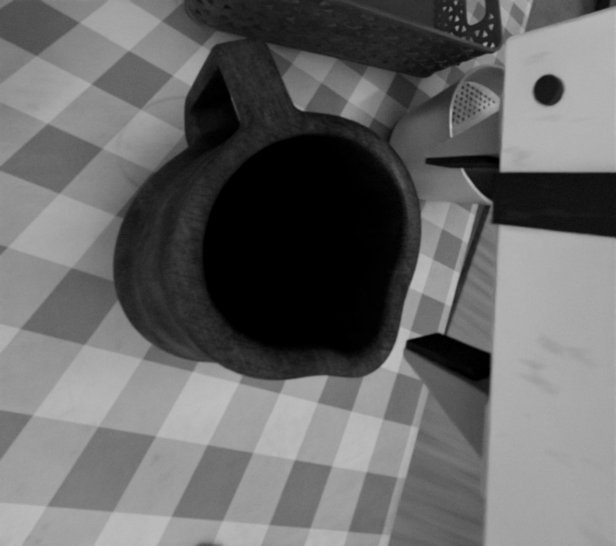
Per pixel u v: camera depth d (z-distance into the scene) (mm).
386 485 308
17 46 242
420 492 391
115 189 253
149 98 279
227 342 134
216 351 132
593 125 65
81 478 210
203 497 239
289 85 351
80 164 245
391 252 196
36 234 225
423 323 370
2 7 243
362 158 211
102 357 228
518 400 60
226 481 248
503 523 57
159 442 233
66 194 237
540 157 70
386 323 173
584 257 60
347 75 394
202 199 145
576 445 53
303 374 145
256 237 290
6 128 229
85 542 205
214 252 270
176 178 191
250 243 286
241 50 174
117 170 256
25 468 199
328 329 187
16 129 231
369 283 195
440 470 411
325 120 187
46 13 255
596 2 2724
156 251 154
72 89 253
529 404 59
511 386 62
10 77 236
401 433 327
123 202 254
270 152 274
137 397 233
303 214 304
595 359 55
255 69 175
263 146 167
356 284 204
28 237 222
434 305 383
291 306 240
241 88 168
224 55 169
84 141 250
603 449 51
